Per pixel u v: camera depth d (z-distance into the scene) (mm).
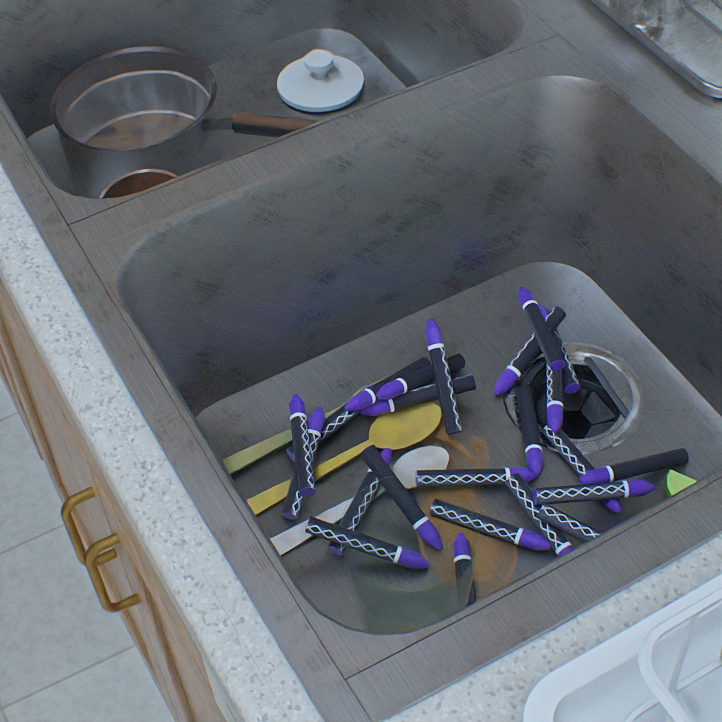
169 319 978
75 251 912
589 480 971
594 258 1119
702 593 697
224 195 943
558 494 959
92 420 819
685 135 966
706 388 1037
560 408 1017
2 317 1453
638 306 1086
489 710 681
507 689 688
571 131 1049
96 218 933
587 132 1043
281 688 694
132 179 1115
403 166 1005
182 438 802
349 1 1352
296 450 989
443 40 1214
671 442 1020
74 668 1717
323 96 1298
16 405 1798
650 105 990
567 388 1049
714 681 681
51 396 1157
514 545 966
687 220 980
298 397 1023
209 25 1323
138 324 933
